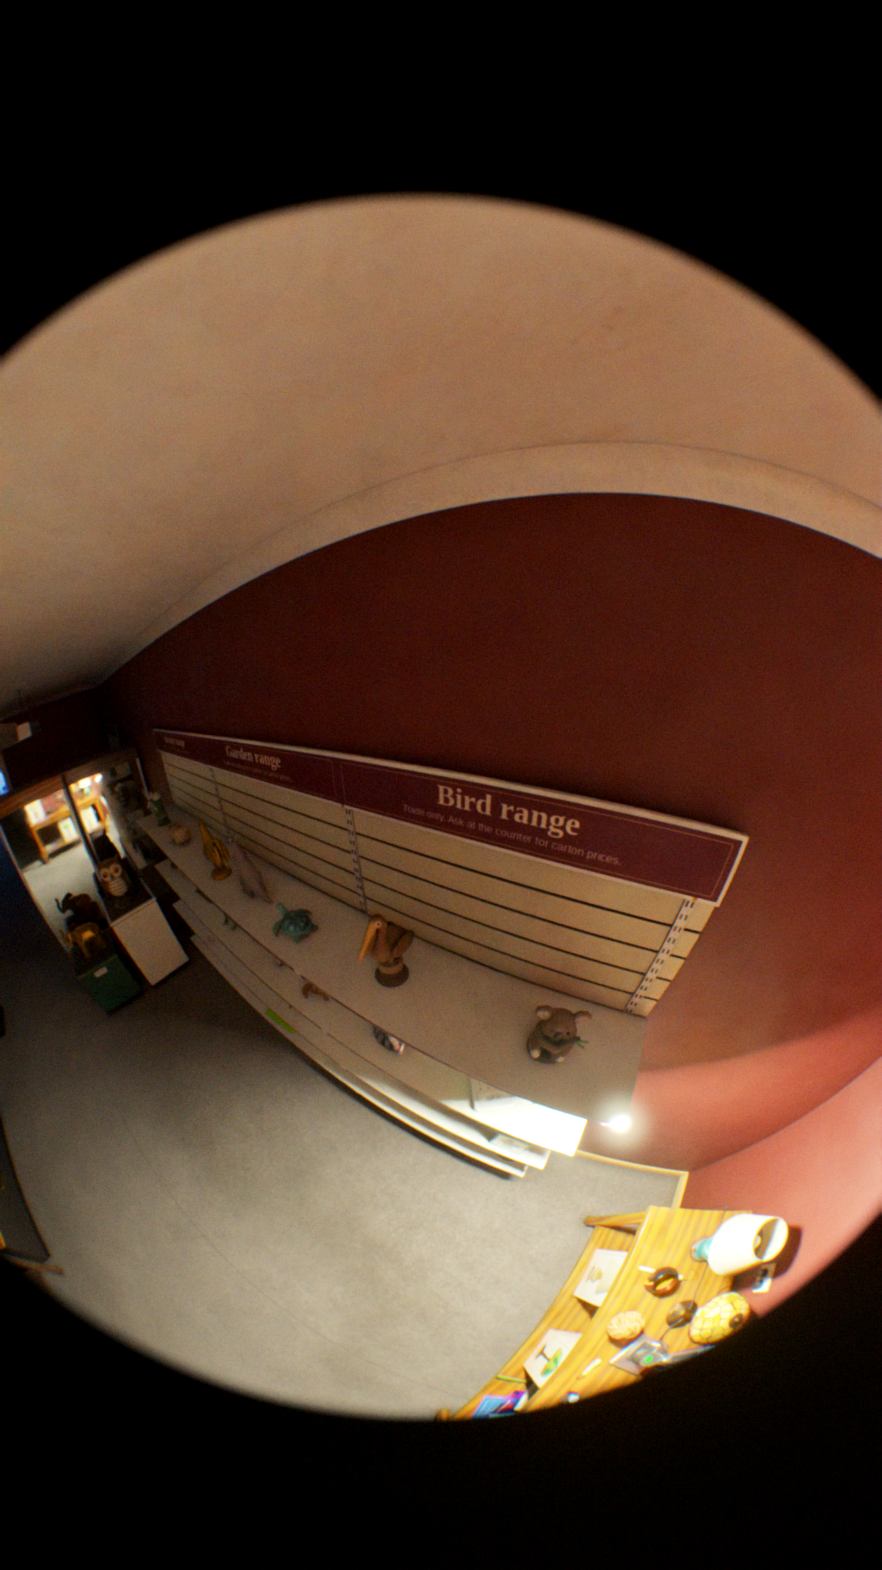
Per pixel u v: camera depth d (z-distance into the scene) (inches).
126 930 75.22
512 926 30.04
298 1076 65.94
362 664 28.58
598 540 15.11
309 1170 43.42
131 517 12.82
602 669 18.61
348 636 28.19
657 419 6.51
